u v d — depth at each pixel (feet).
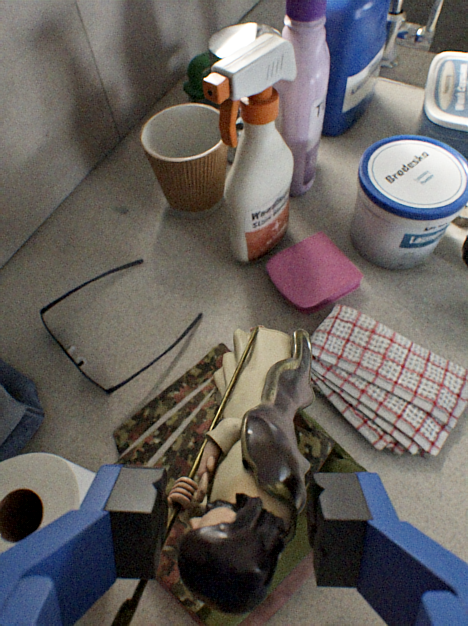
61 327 1.631
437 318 1.534
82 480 1.062
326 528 0.266
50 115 1.700
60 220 1.910
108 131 2.040
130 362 1.537
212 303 1.635
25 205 1.774
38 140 1.698
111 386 1.496
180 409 1.407
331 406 1.405
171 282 1.697
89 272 1.752
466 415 1.355
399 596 0.242
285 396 0.473
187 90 2.131
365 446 1.333
